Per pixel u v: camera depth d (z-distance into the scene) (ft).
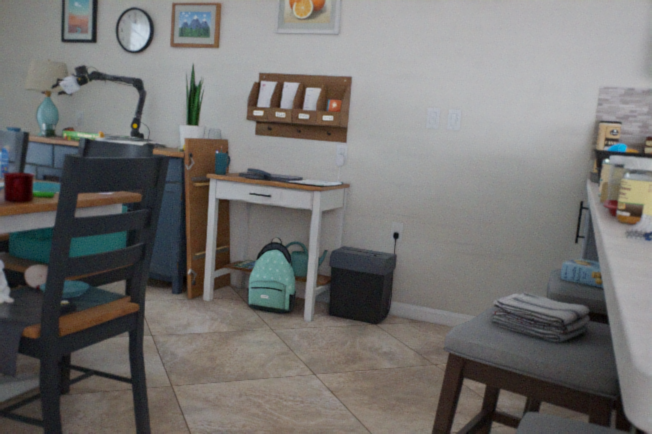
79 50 14.482
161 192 6.264
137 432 6.579
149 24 13.523
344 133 12.144
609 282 2.165
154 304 11.546
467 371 4.537
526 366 4.198
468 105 11.226
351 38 11.948
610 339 4.604
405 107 11.669
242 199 11.524
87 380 8.013
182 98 13.527
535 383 4.261
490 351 4.336
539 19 10.643
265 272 11.596
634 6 10.082
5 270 7.784
